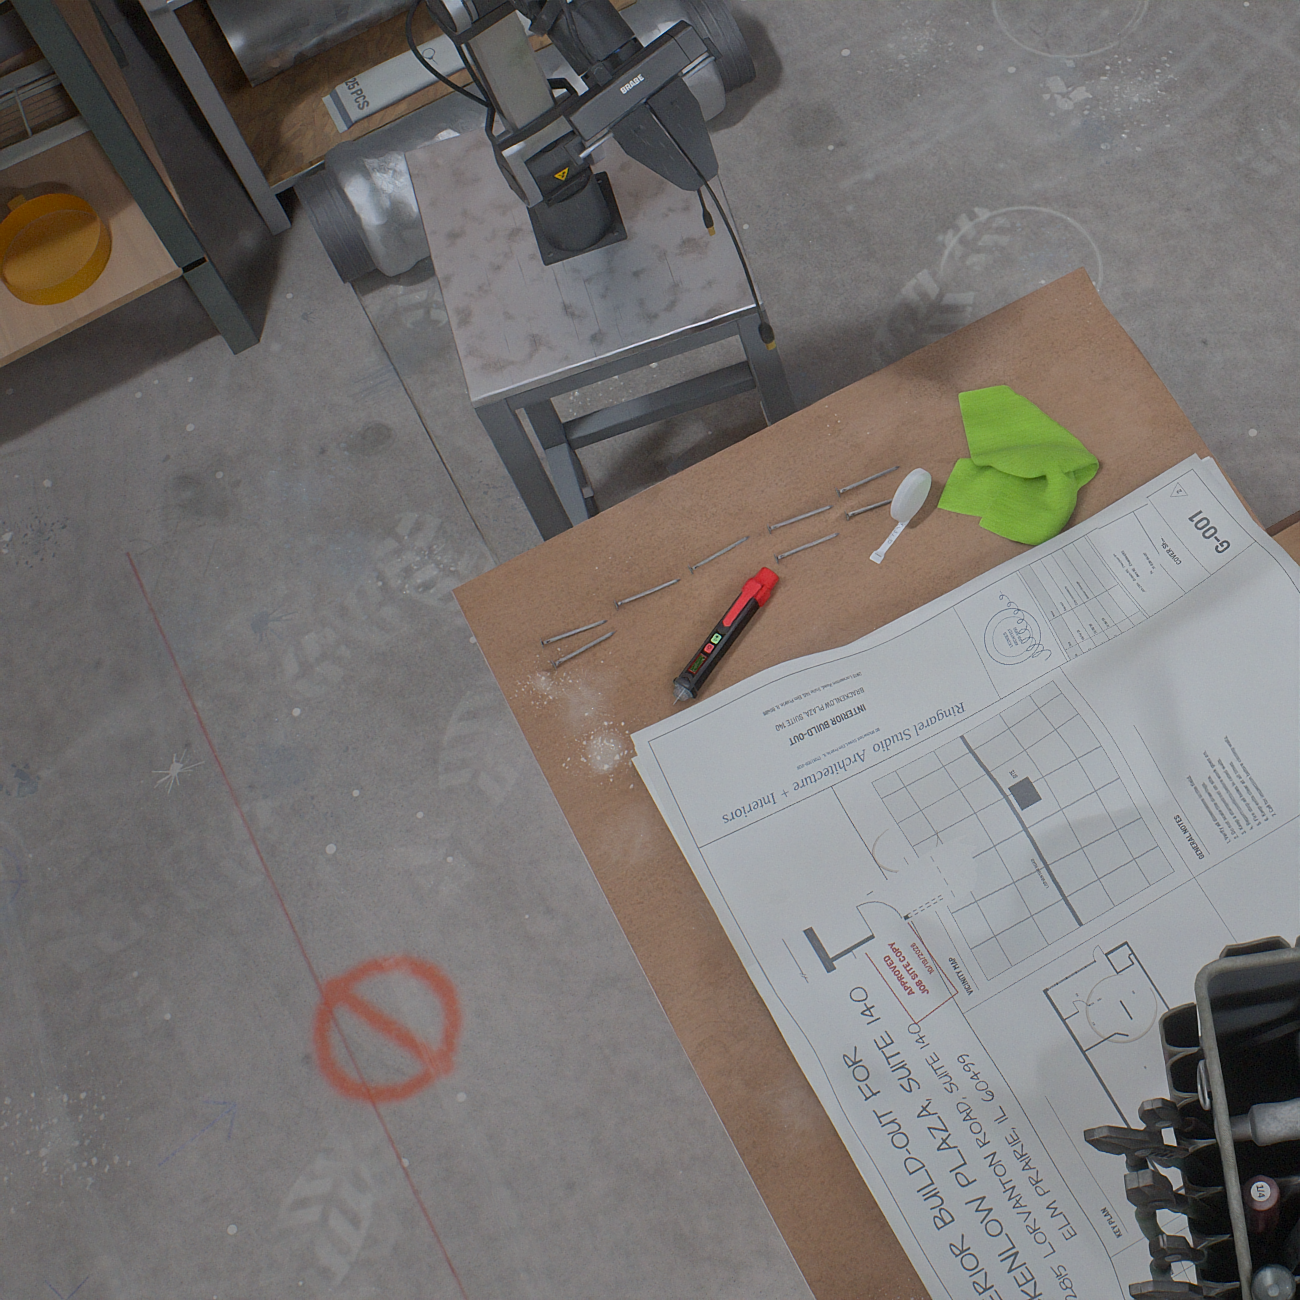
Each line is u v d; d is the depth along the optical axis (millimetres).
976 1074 2236
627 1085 3059
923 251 3651
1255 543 2474
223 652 3364
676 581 2499
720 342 3585
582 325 2649
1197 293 3603
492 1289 2937
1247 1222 2005
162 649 3369
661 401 3301
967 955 2289
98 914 3181
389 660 3353
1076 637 2441
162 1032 3102
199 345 3609
